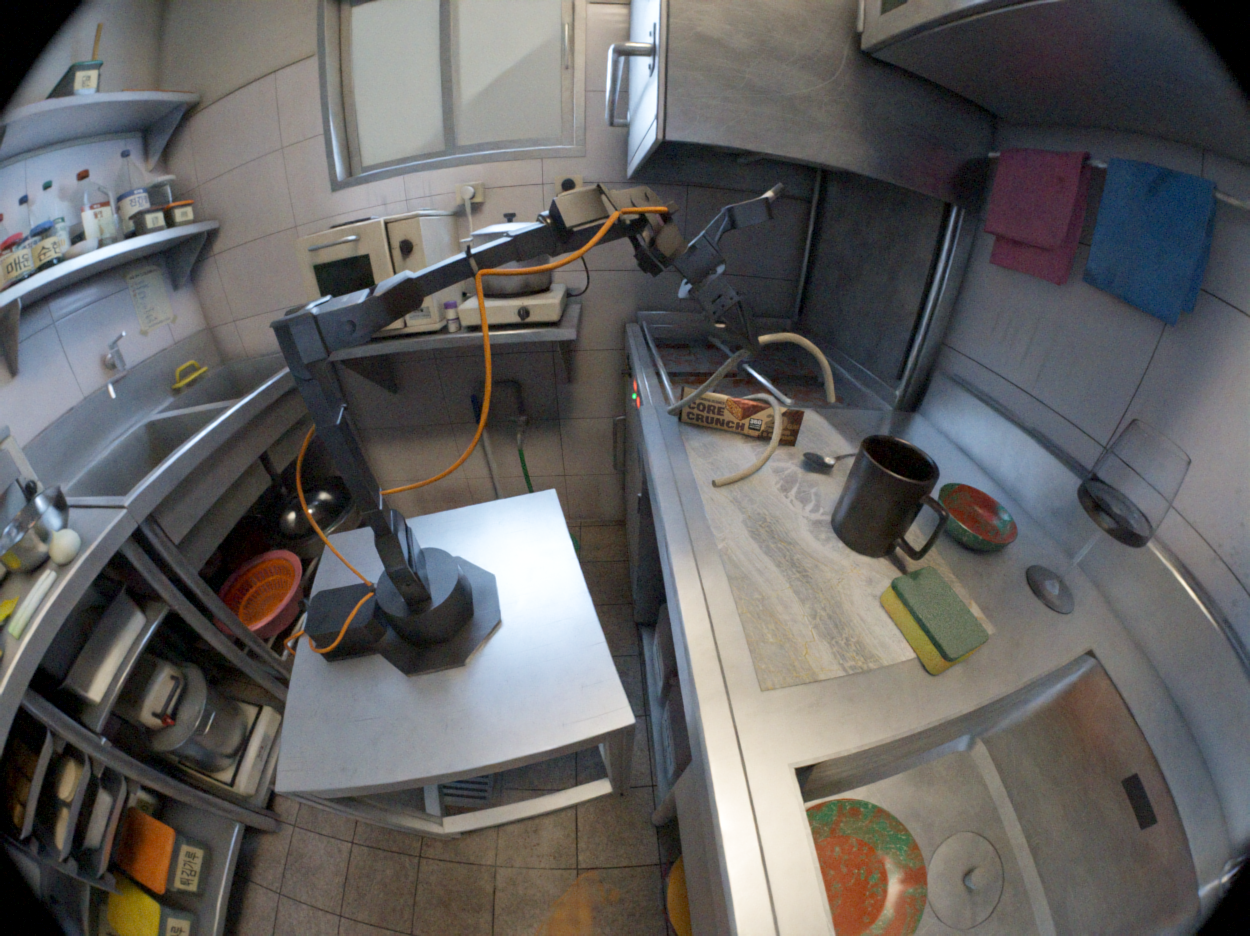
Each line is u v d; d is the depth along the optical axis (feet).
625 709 1.413
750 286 3.558
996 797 1.033
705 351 3.716
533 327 2.881
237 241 2.594
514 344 3.773
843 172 2.474
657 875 2.152
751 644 0.995
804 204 3.049
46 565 0.797
